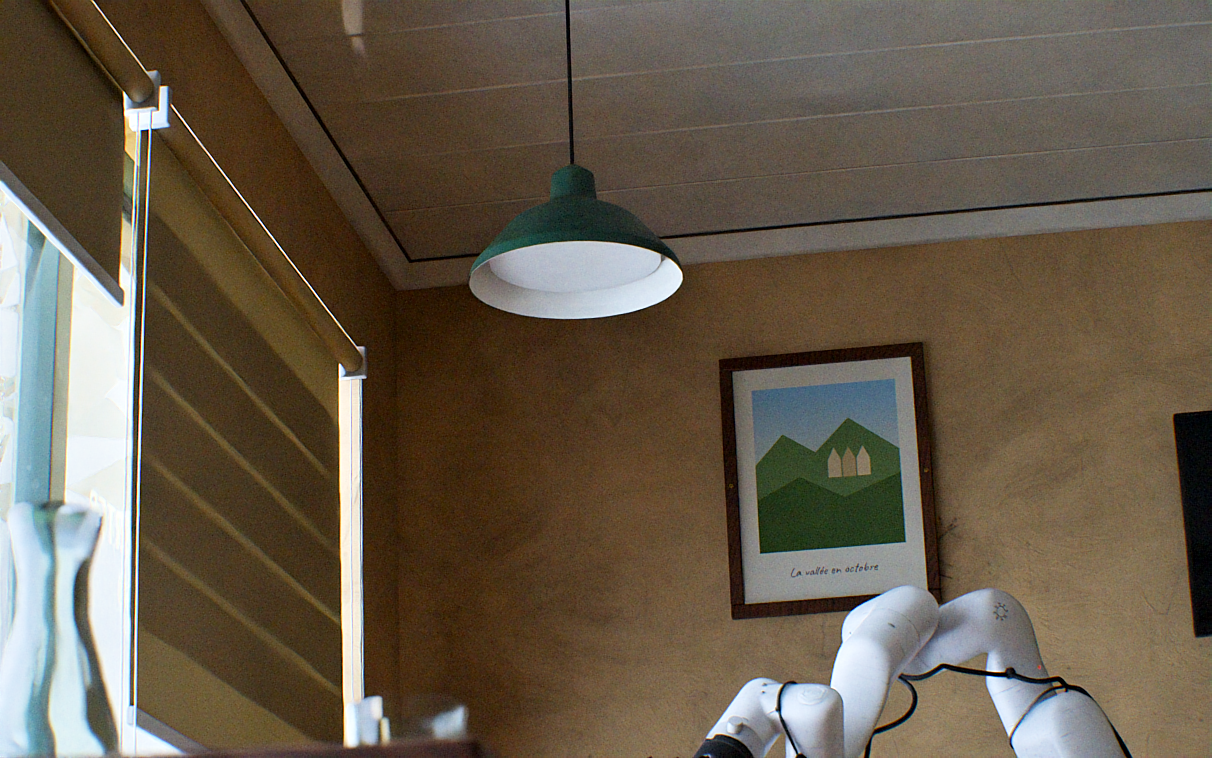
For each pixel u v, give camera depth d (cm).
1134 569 463.8
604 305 361.5
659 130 450.6
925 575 469.3
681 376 491.8
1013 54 423.5
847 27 412.7
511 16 405.7
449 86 429.8
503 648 479.9
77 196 330.2
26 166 311.8
